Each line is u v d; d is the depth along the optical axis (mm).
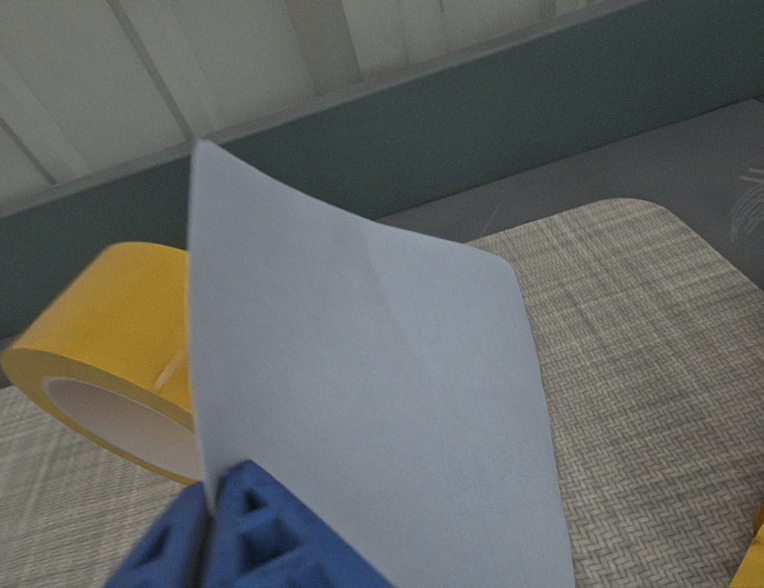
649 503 137
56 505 189
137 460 173
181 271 131
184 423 122
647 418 154
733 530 128
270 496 61
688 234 203
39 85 256
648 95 248
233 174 81
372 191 258
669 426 151
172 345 119
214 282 75
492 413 120
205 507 68
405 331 117
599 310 188
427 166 254
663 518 134
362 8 235
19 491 199
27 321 278
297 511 54
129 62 255
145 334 118
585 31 221
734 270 184
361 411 105
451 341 124
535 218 238
